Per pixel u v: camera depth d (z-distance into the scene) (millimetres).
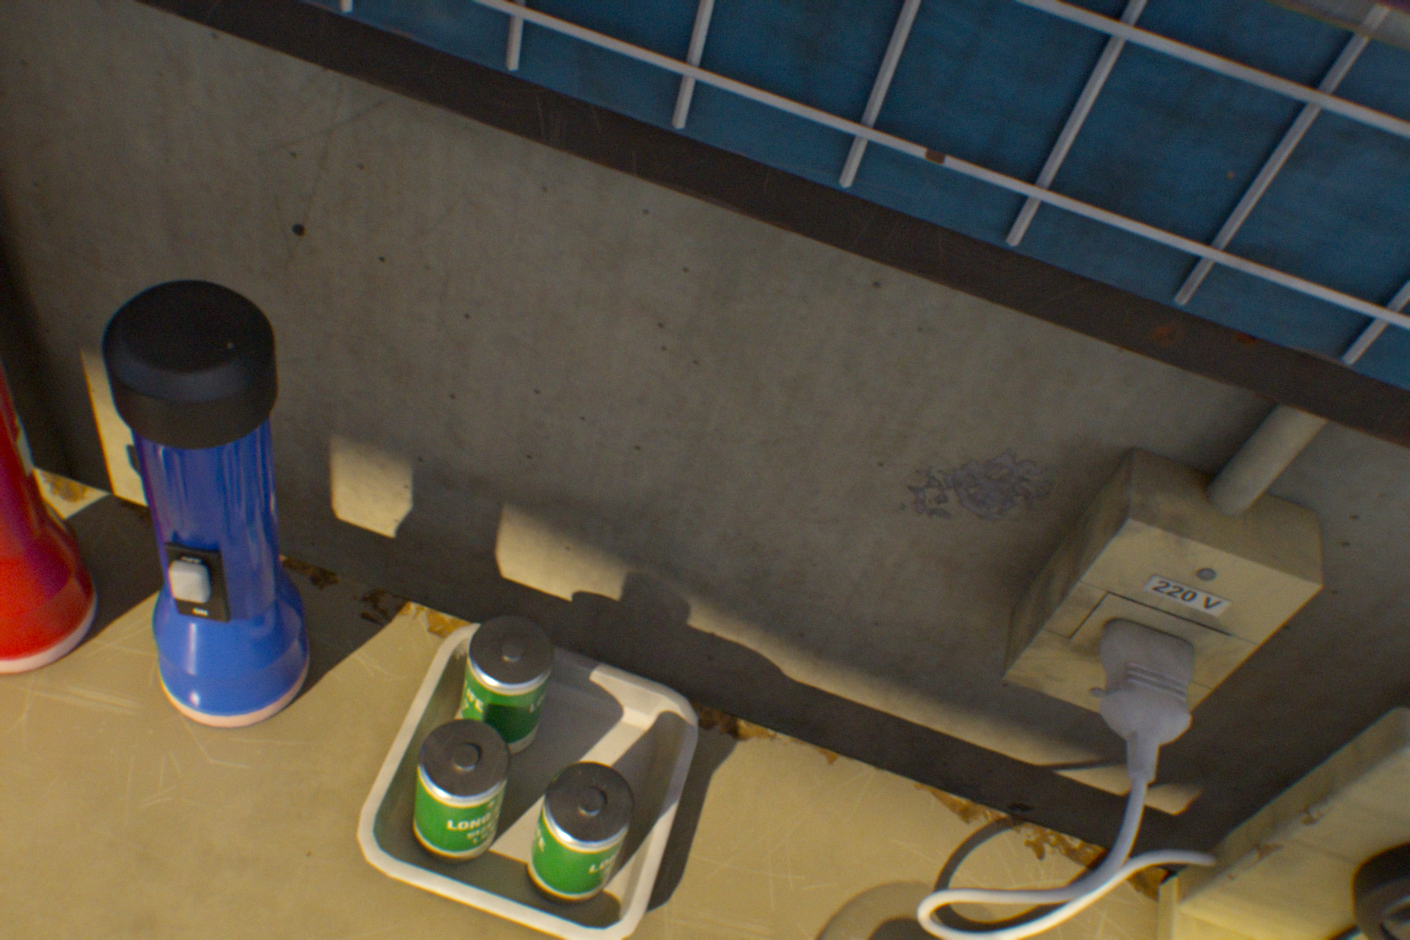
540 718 550
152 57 463
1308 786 472
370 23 371
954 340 460
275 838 500
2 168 527
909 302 453
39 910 467
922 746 661
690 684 677
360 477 619
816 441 517
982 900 485
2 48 479
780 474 537
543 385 536
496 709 502
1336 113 315
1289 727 570
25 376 599
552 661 500
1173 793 631
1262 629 475
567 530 606
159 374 371
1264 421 436
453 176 466
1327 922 515
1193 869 537
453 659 543
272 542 463
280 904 486
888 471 518
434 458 592
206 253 532
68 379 624
